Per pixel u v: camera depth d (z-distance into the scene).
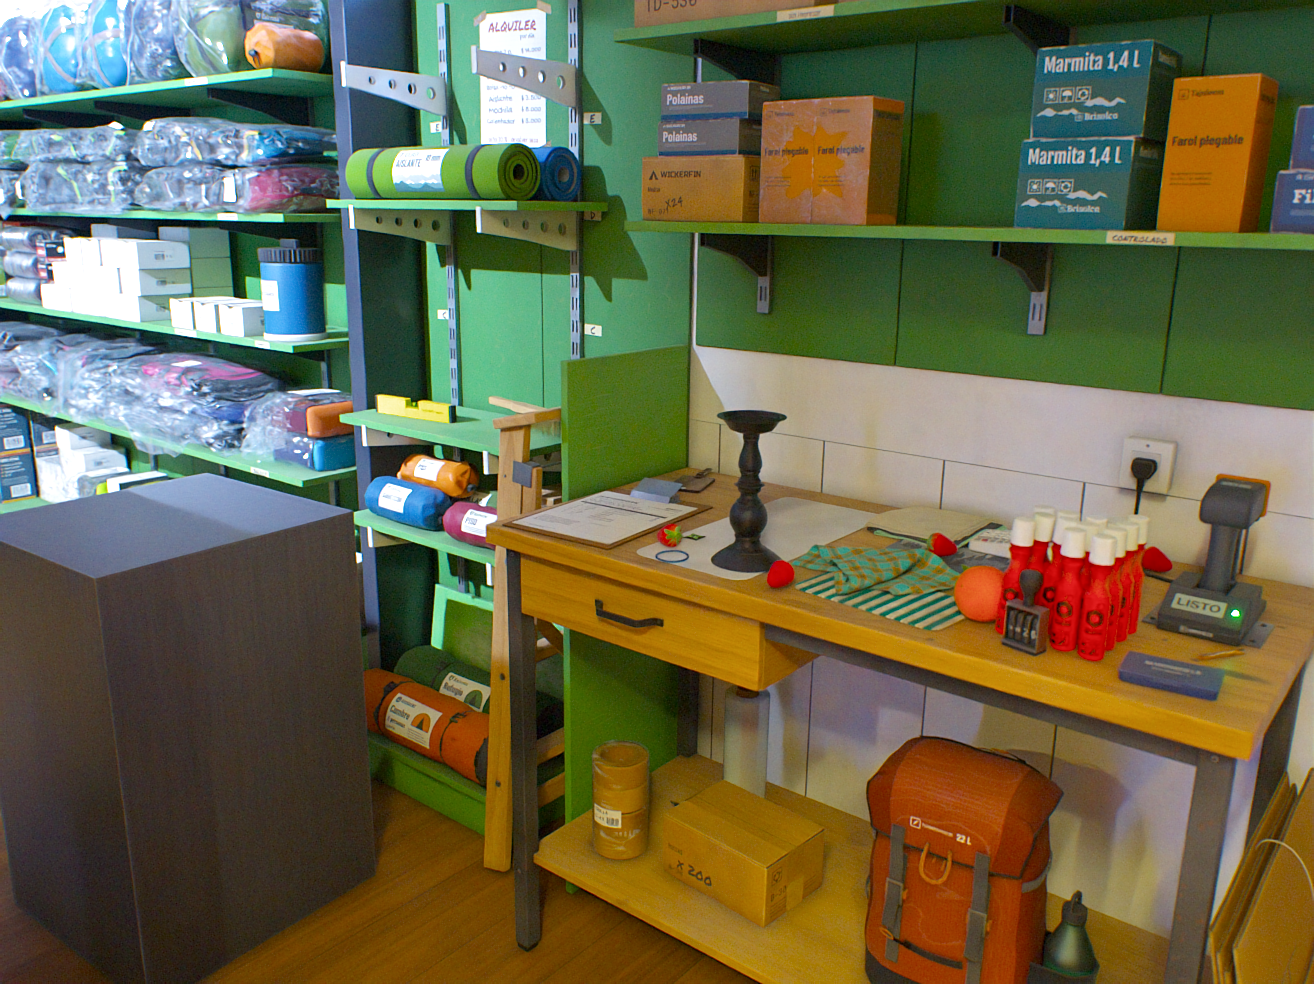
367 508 2.758
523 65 2.166
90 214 3.081
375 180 2.351
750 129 1.826
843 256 1.987
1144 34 1.606
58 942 2.085
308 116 2.884
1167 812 1.815
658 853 2.040
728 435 2.242
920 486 1.988
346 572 2.114
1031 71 1.717
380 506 2.581
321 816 2.161
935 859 1.559
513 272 2.530
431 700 2.529
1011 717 1.961
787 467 2.164
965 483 1.931
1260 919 1.297
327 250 2.968
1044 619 1.328
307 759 2.109
